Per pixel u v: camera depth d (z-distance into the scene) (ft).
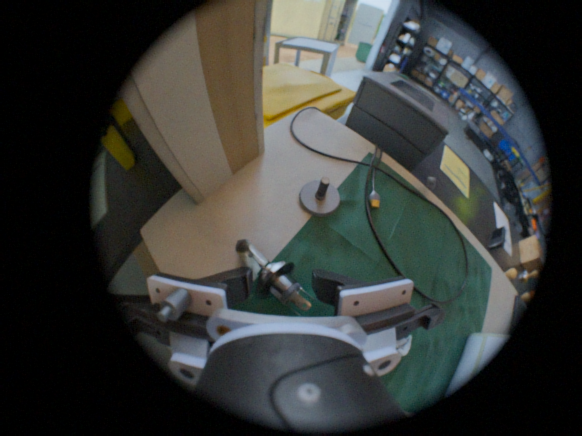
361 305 0.217
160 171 0.838
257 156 0.664
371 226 0.613
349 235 0.585
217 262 0.444
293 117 0.819
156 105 0.194
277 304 0.428
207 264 0.431
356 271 0.527
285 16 13.104
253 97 0.422
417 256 0.601
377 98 0.834
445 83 16.426
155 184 0.787
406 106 0.760
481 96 13.270
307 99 1.537
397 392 0.308
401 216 0.677
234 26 0.199
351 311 0.213
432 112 0.762
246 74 0.337
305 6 11.101
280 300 0.358
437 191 1.231
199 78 0.240
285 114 1.394
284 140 0.741
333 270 0.516
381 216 0.653
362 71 11.636
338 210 0.624
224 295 0.182
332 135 0.828
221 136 0.426
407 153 0.967
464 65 11.472
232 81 0.320
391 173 0.788
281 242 0.526
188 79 0.219
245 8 0.175
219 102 0.336
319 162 0.718
